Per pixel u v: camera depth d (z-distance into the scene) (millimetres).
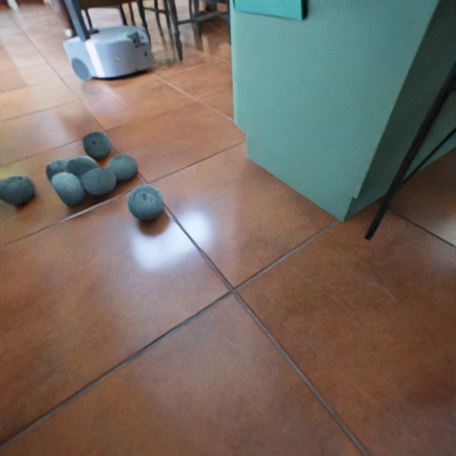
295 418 326
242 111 649
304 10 404
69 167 639
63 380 373
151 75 1297
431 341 377
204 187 655
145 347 399
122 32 1266
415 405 329
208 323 417
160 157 765
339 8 362
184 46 1656
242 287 458
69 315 441
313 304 427
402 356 366
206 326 414
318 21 394
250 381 357
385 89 359
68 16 1538
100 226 585
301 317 414
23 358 398
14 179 641
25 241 568
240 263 492
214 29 1933
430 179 619
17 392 367
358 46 363
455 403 328
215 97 1047
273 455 304
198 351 388
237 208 595
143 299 454
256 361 374
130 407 345
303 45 431
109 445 321
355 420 322
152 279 481
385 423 318
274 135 591
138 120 953
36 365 390
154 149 799
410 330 389
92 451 318
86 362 388
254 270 479
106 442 323
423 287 434
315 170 535
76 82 1299
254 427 323
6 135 936
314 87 449
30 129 958
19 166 785
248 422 326
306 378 357
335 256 488
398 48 327
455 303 413
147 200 555
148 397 352
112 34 1249
